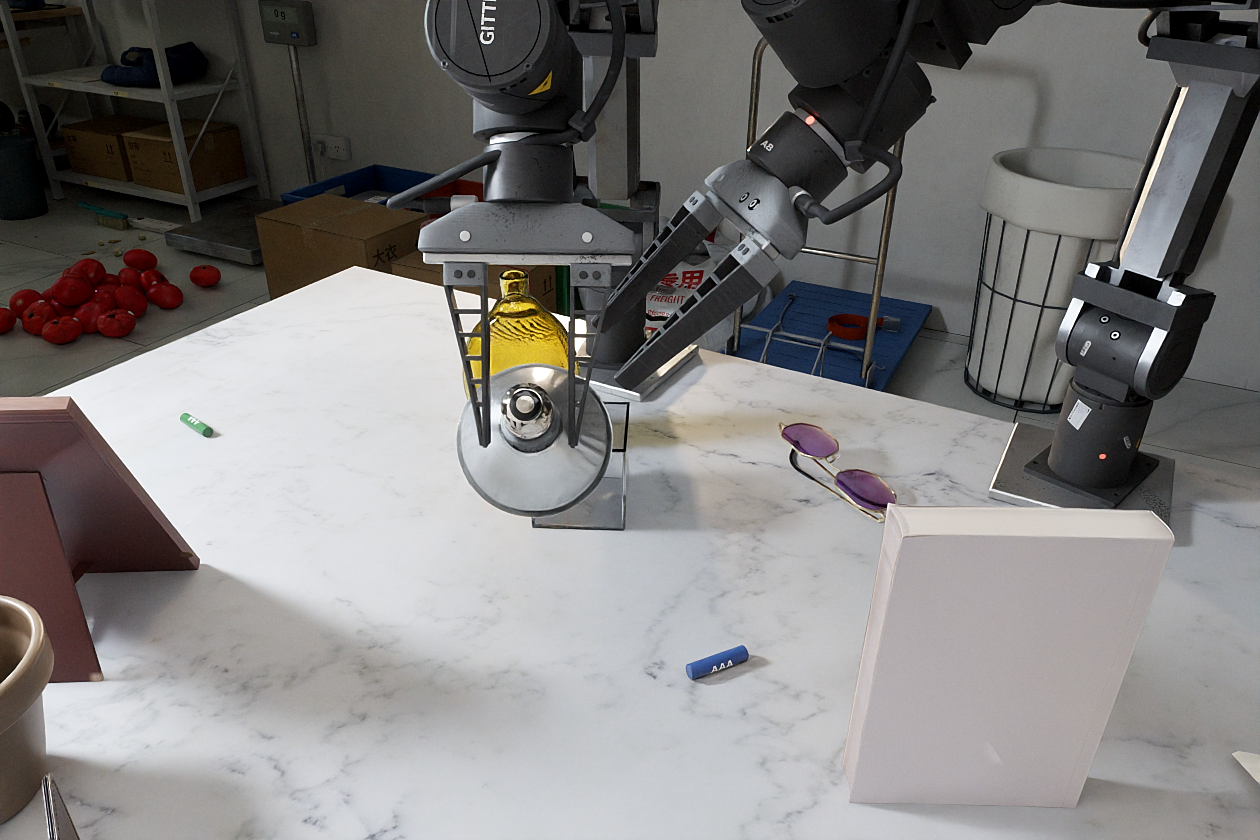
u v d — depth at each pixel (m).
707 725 0.579
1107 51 2.463
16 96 4.621
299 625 0.653
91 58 4.255
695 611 0.671
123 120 4.103
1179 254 0.701
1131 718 0.588
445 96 3.470
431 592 0.685
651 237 0.919
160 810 0.521
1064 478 0.802
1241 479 0.832
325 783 0.538
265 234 2.953
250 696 0.595
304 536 0.743
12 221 3.868
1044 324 2.399
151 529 0.648
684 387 0.975
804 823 0.518
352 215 2.953
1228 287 2.574
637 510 0.780
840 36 0.437
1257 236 2.490
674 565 0.716
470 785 0.538
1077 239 2.264
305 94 3.773
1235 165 0.685
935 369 2.755
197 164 3.819
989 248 2.473
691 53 2.975
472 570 0.708
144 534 0.653
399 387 0.968
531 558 0.722
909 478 0.827
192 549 0.727
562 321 1.122
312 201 3.081
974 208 2.788
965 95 2.665
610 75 0.458
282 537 0.741
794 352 2.606
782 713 0.588
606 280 0.507
